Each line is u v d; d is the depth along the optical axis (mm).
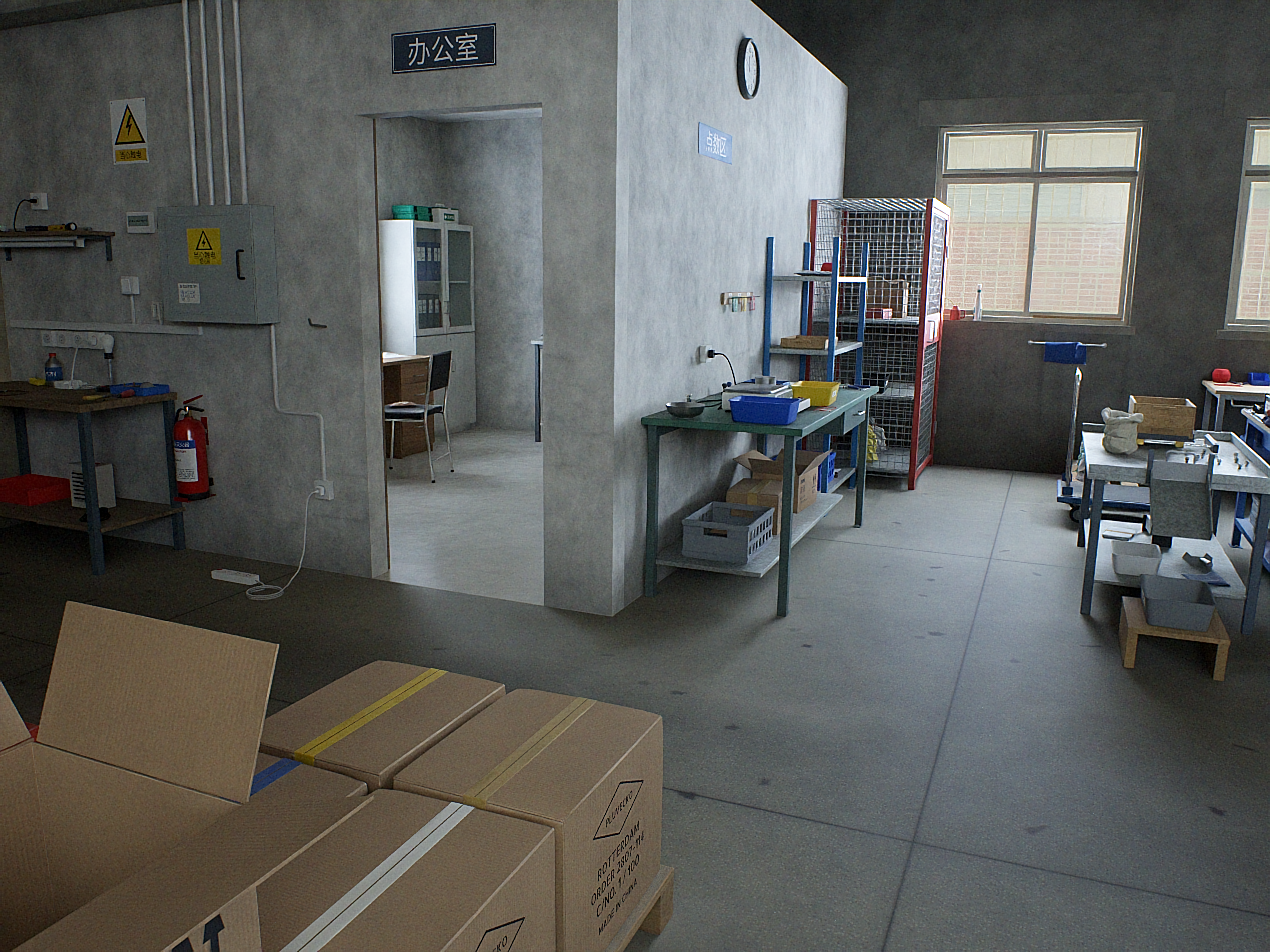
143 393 4714
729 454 5451
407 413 6627
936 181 7325
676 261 4453
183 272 4516
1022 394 7304
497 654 3709
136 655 1175
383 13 4057
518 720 2050
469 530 5483
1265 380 6603
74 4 4631
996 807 2668
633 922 1987
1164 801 2698
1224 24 6392
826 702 3328
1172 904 2242
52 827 1221
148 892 884
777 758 2935
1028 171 7109
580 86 3781
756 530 4408
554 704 2128
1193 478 3941
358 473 4525
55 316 5131
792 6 7445
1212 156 6558
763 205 5627
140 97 4645
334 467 4574
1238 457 4524
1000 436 7417
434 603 4269
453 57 3962
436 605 4244
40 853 1228
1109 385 7062
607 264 3868
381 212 8164
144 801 1140
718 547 4353
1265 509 3890
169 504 5040
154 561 4808
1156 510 3873
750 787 2765
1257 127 6508
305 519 4495
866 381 6807
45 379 5246
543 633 3934
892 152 7357
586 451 4049
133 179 4751
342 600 4287
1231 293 6741
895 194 7402
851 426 5138
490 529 5511
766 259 5780
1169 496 3912
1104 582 4196
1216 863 2403
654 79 4041
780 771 2857
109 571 4635
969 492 6645
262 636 3847
